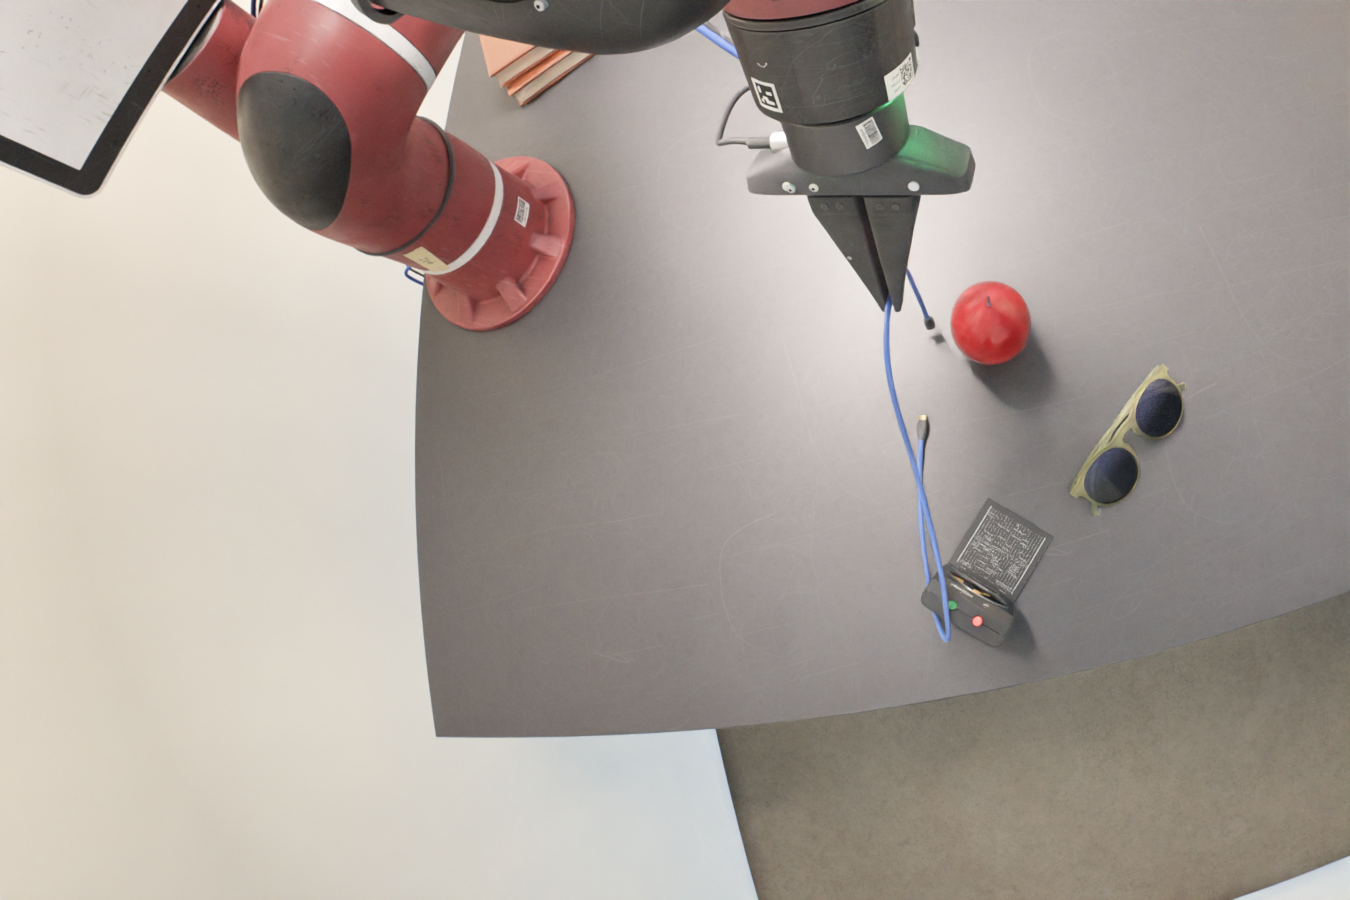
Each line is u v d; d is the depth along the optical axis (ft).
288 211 1.145
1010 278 2.120
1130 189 2.224
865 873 3.868
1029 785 4.116
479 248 1.844
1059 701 4.317
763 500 1.891
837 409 1.983
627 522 1.853
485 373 1.985
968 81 2.352
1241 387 2.019
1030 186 2.222
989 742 4.215
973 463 1.940
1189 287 2.119
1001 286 1.822
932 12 2.453
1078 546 1.868
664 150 2.259
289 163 1.041
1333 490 1.918
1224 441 1.967
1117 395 2.009
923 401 1.995
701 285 2.099
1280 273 2.139
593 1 0.408
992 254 2.145
